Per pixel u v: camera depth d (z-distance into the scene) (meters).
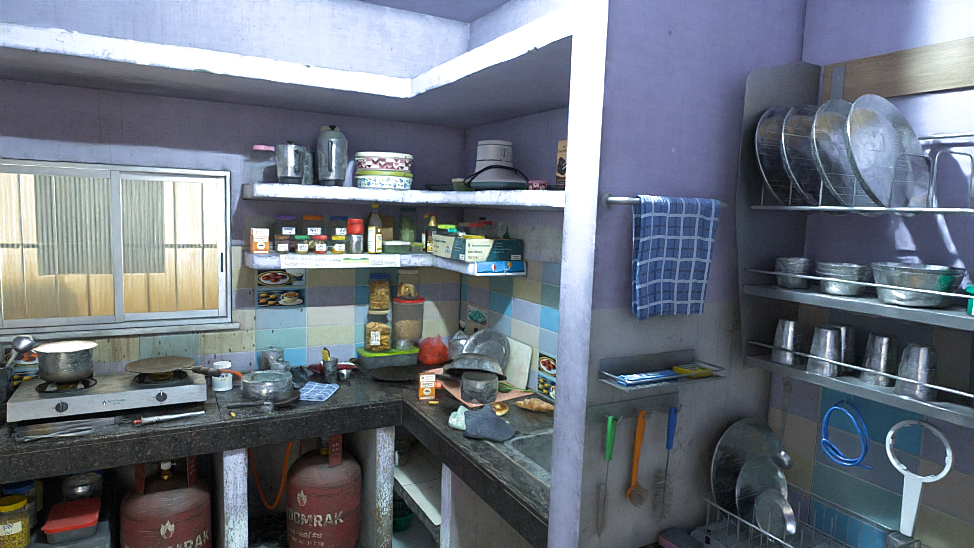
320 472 2.498
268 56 2.761
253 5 2.707
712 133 1.448
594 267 1.320
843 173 1.303
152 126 2.574
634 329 1.398
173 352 2.701
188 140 2.645
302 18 2.812
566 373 1.415
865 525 1.443
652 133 1.359
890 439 1.240
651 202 1.293
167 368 2.417
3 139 2.341
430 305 3.281
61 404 2.117
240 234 2.789
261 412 2.328
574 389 1.389
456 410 2.434
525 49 1.660
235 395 2.519
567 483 1.421
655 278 1.319
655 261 1.316
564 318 1.418
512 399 2.601
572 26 1.471
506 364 2.870
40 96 2.381
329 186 2.599
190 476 2.312
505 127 2.912
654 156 1.369
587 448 1.370
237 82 2.221
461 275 3.349
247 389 2.484
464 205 2.806
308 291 2.958
